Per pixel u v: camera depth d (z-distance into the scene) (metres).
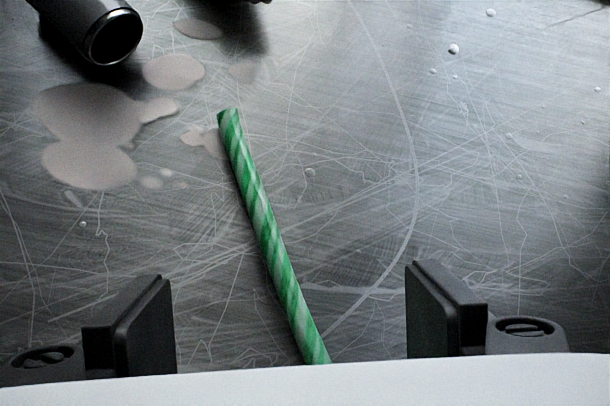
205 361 0.172
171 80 0.197
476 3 0.216
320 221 0.187
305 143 0.195
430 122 0.200
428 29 0.211
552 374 0.058
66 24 0.179
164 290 0.129
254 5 0.209
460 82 0.206
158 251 0.180
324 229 0.186
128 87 0.196
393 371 0.061
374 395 0.053
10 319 0.171
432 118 0.201
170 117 0.194
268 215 0.178
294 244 0.184
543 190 0.196
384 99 0.202
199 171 0.189
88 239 0.180
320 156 0.194
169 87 0.197
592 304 0.185
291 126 0.196
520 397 0.052
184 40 0.203
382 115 0.200
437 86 0.204
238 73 0.200
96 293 0.175
